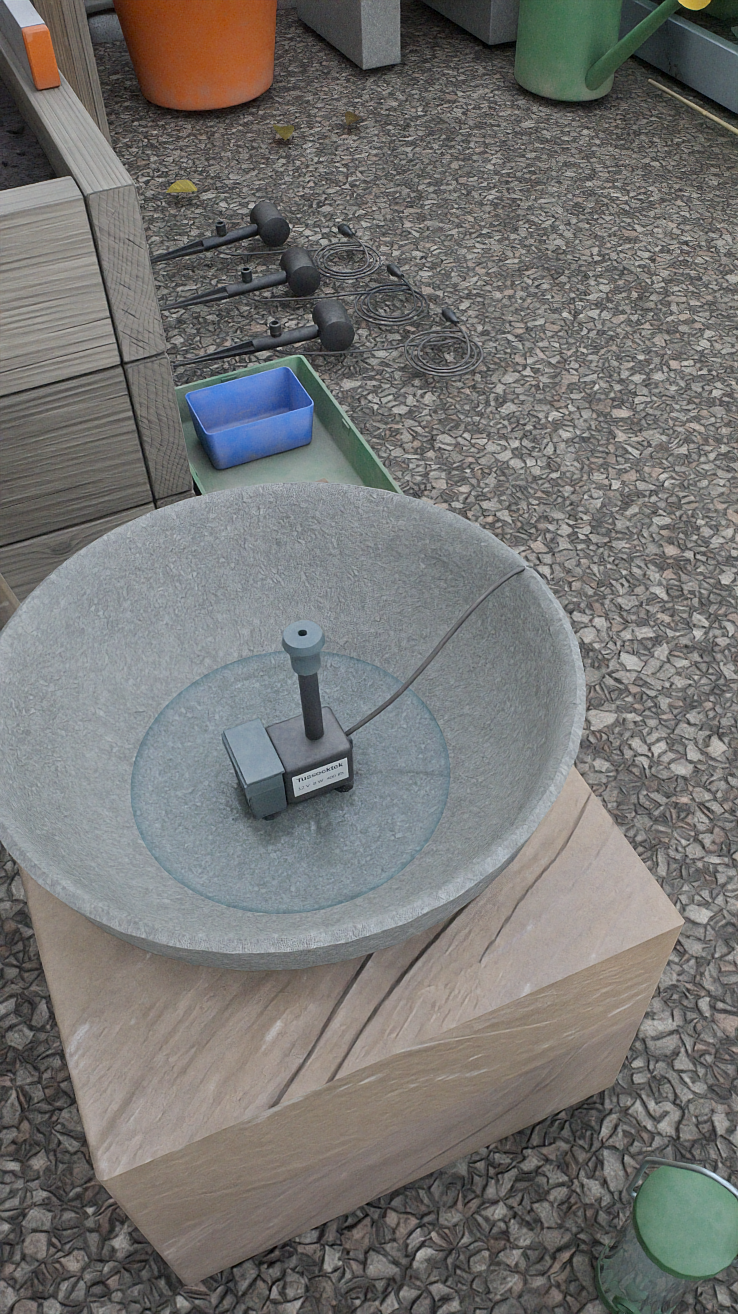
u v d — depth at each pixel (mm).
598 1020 760
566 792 759
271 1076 630
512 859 595
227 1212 728
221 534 793
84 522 1116
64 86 1037
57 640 732
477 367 1674
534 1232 859
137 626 779
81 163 915
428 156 2191
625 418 1574
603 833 734
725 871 1072
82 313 948
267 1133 646
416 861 686
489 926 691
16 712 683
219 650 808
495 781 695
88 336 966
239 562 804
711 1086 931
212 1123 613
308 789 723
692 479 1477
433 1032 644
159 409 1052
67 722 724
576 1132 910
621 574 1358
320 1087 626
